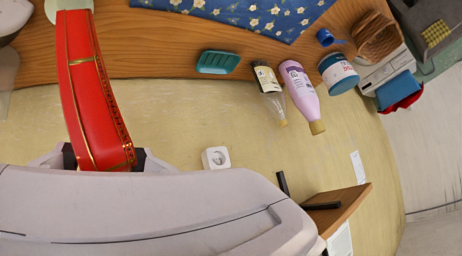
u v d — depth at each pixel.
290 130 0.661
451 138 0.664
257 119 0.610
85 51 0.100
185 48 0.413
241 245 0.053
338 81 0.526
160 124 0.462
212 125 0.527
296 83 0.522
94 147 0.084
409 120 1.116
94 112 0.091
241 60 0.514
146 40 0.351
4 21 0.098
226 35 0.402
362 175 0.803
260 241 0.057
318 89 0.912
